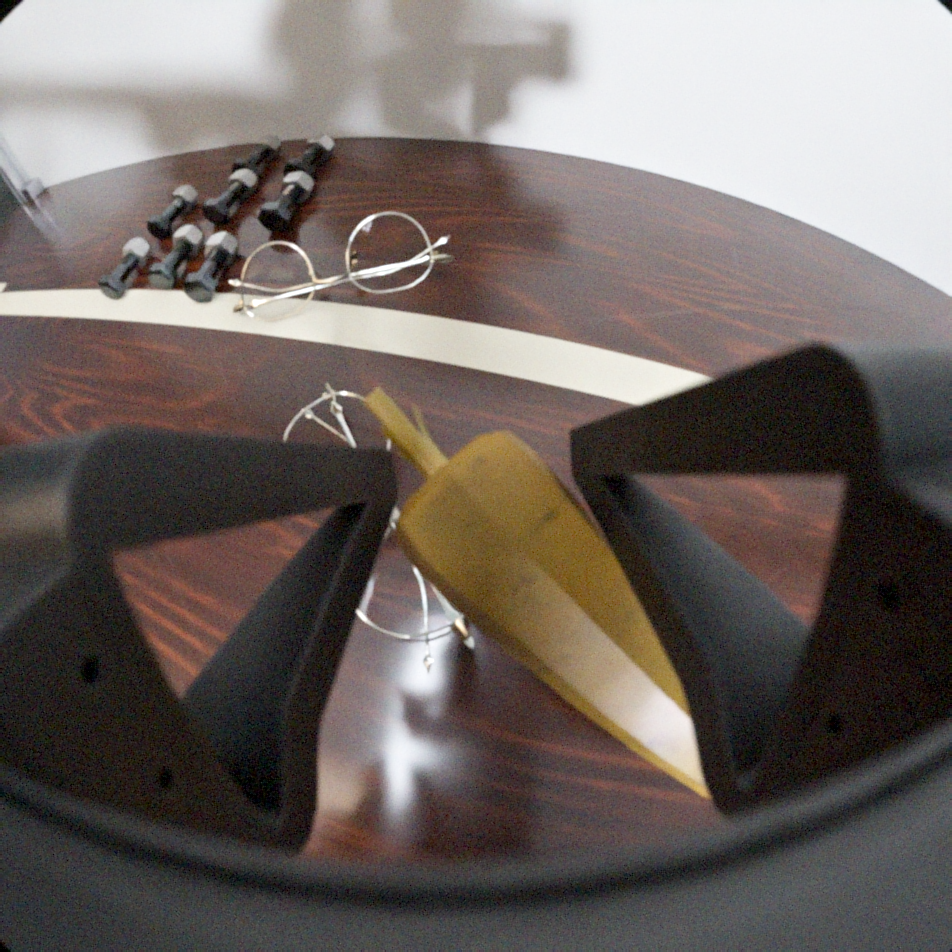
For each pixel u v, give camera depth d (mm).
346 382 248
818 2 139
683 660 56
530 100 292
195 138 369
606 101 275
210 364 260
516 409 237
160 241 320
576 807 167
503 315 261
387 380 247
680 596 59
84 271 320
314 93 315
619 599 79
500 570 77
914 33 116
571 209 299
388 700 187
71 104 306
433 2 226
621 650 77
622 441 70
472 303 266
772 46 186
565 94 279
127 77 285
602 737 178
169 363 263
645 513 74
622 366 245
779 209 302
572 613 77
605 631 77
